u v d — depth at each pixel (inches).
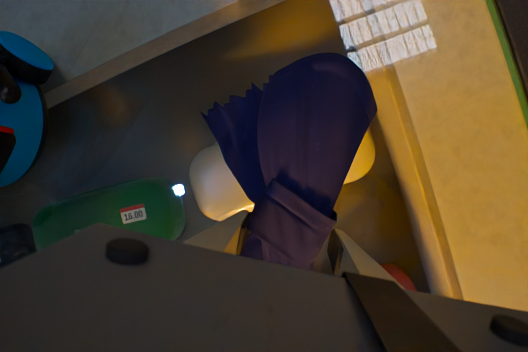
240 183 7.55
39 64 7.64
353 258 5.37
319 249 6.32
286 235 6.25
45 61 7.92
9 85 6.63
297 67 6.70
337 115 6.29
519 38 6.78
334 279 2.32
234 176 7.57
